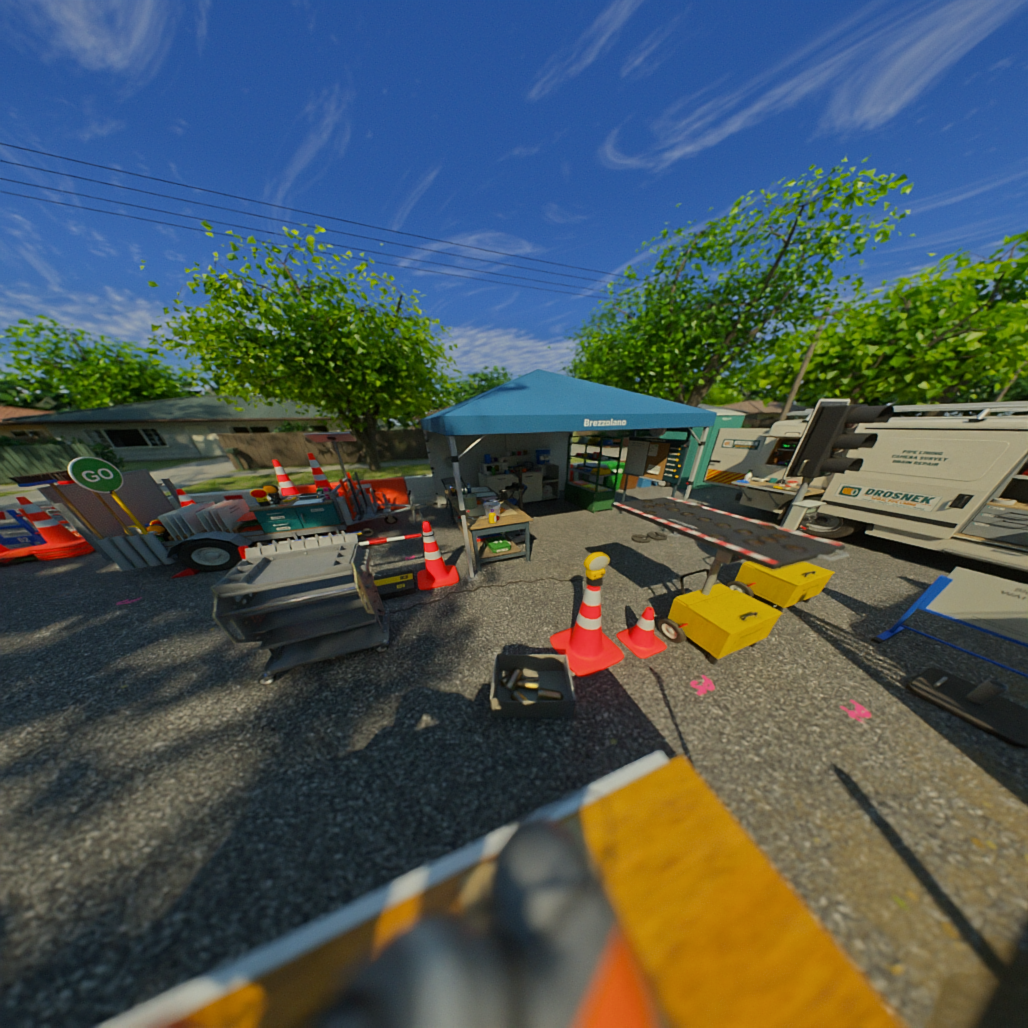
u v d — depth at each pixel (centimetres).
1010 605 162.6
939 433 271.6
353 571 169.0
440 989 25.6
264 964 50.4
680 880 58.6
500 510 321.4
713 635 177.8
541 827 43.6
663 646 199.6
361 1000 23.6
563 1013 27.6
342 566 165.9
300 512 339.5
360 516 390.3
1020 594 159.1
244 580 154.4
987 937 87.7
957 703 154.9
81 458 248.3
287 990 48.0
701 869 60.0
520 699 160.2
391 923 54.2
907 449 289.7
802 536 138.8
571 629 215.8
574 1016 27.8
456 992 25.8
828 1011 45.4
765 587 234.5
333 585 187.7
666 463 375.3
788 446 395.9
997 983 80.6
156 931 91.6
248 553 178.2
